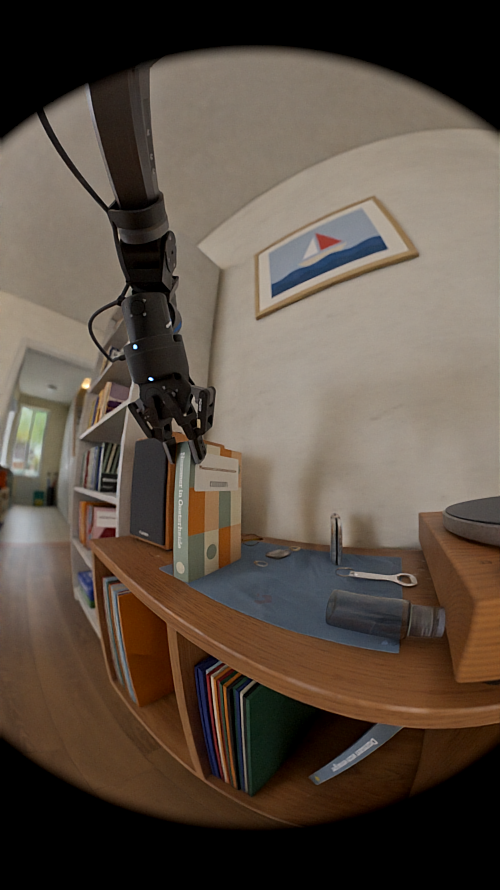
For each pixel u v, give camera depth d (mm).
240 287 883
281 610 189
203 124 502
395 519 402
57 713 192
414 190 419
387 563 286
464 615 69
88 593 760
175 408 248
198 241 1371
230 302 903
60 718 180
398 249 450
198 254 872
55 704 220
